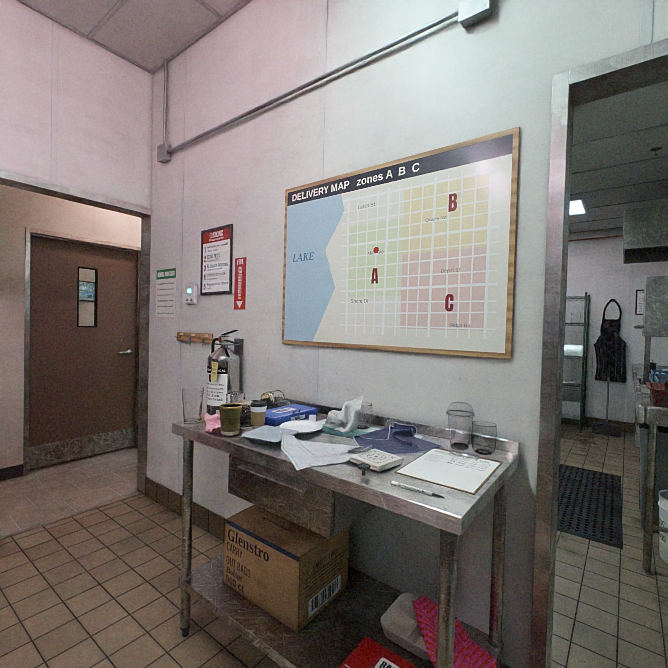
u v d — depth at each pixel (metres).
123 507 2.708
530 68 1.306
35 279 3.289
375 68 1.678
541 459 1.275
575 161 3.216
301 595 1.340
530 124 1.306
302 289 1.924
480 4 1.360
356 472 1.103
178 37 2.476
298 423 1.587
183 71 2.591
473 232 1.410
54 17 2.339
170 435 2.702
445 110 1.487
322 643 1.292
